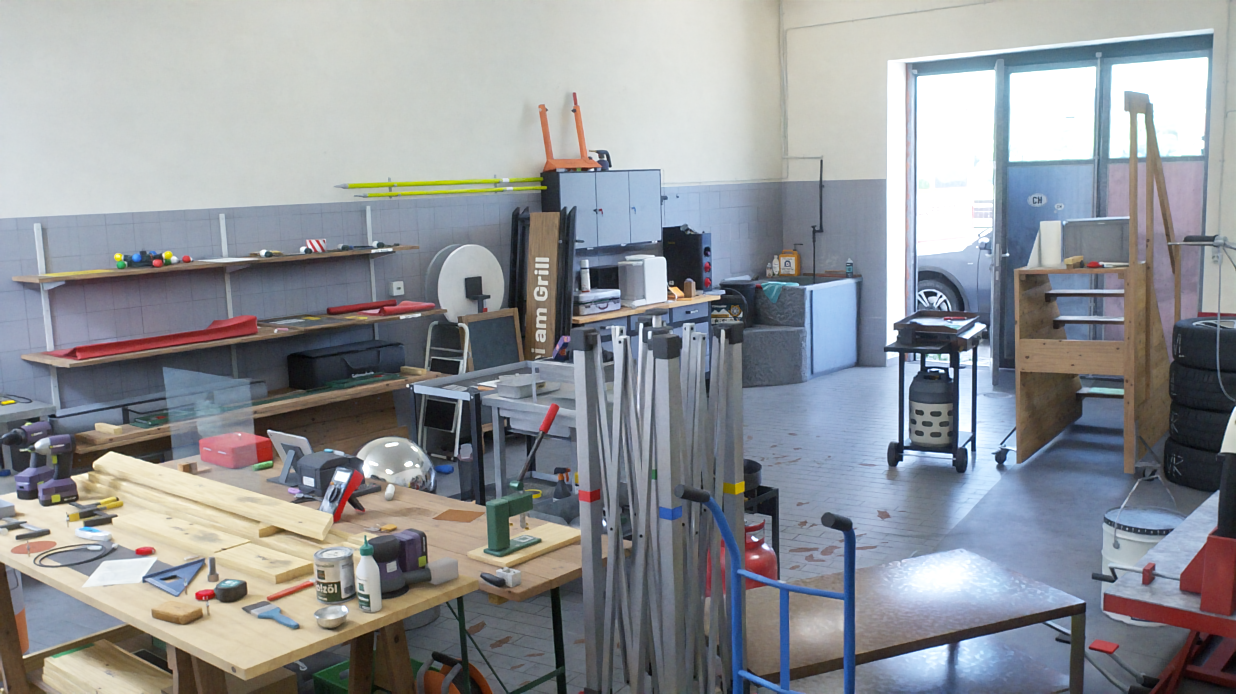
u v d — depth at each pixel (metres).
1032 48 9.489
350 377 6.982
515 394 5.165
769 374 9.856
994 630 3.493
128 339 6.223
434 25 7.681
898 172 10.465
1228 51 8.388
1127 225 6.716
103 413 5.929
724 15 10.152
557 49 8.587
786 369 9.870
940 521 5.934
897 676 3.777
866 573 3.952
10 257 5.727
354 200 7.293
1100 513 5.972
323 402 6.527
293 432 6.969
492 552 3.215
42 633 4.819
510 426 5.300
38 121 5.789
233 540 3.308
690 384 2.866
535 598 5.040
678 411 2.767
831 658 3.275
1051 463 6.997
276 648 2.588
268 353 6.890
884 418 8.414
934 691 3.659
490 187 8.174
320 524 3.253
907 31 10.004
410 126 7.590
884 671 3.818
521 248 8.279
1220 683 3.971
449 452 7.814
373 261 7.417
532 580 3.058
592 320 8.181
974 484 6.596
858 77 10.372
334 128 7.139
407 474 4.637
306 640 2.629
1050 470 6.839
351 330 7.340
